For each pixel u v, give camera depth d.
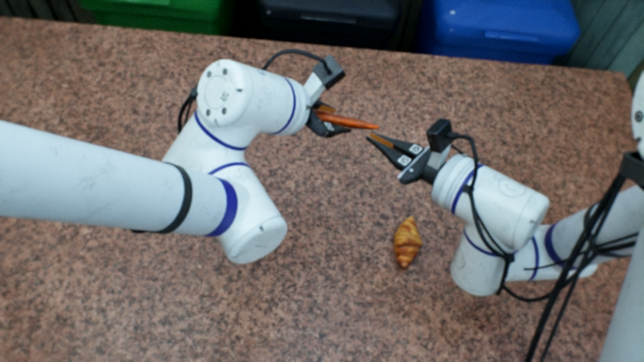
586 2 1.858
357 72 1.435
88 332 0.972
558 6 1.642
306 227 1.138
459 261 0.889
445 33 1.618
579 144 1.342
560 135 1.355
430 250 1.128
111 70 1.368
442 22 1.598
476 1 1.620
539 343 1.026
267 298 1.037
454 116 1.366
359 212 1.171
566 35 1.599
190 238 1.101
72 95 1.308
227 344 0.979
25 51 1.385
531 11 1.615
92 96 1.311
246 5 2.296
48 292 1.011
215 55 1.431
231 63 0.707
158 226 0.588
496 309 1.061
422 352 0.998
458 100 1.401
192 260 1.072
